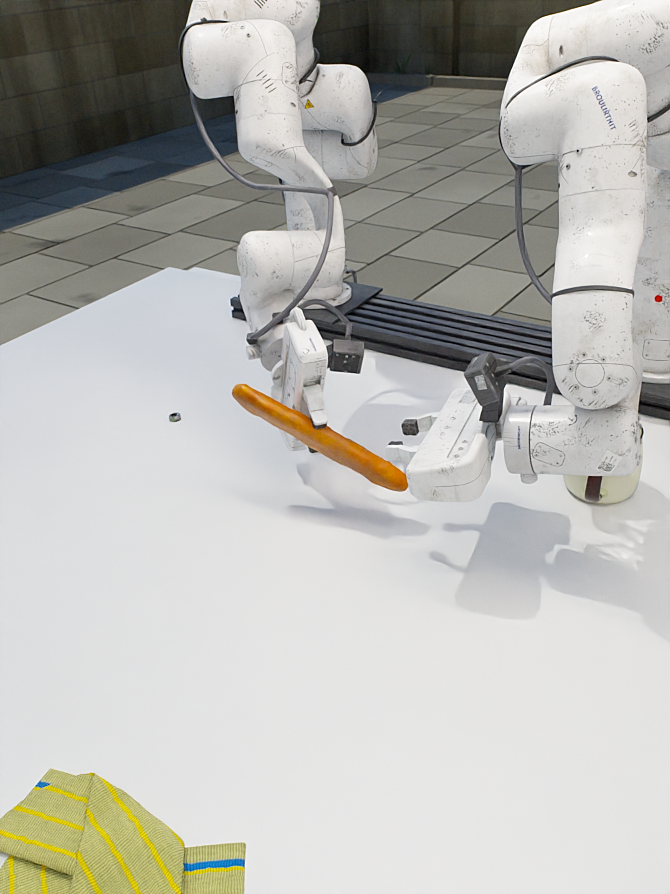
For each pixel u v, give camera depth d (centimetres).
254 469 112.6
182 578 94.1
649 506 101.3
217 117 793.5
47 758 74.1
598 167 77.3
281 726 75.9
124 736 75.7
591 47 83.6
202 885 63.2
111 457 117.0
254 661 82.8
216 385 134.3
